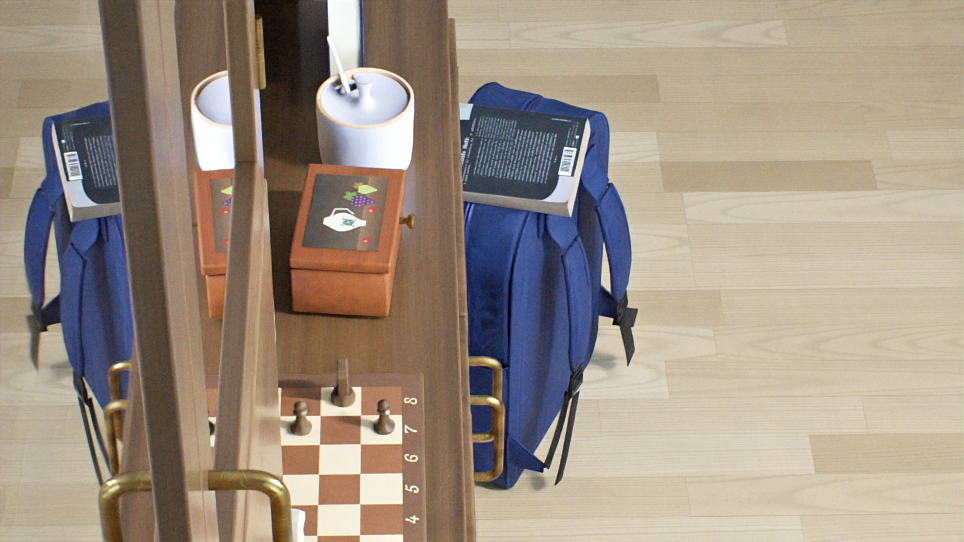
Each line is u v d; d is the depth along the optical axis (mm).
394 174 2165
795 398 3143
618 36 3730
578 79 3647
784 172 3488
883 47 3718
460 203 2286
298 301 2111
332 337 2105
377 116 2235
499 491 3014
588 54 3695
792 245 3369
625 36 3730
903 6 3799
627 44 3715
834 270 3331
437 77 2386
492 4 3789
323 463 1970
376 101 2252
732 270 3328
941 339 3230
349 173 2165
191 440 960
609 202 2900
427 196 2249
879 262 3345
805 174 3486
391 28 2446
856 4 3801
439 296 2147
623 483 3026
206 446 1031
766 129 3562
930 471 3049
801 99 3617
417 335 2109
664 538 2959
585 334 2886
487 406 2908
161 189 851
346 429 1999
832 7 3795
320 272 2087
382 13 2465
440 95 2364
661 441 3082
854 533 2969
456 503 1961
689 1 3802
